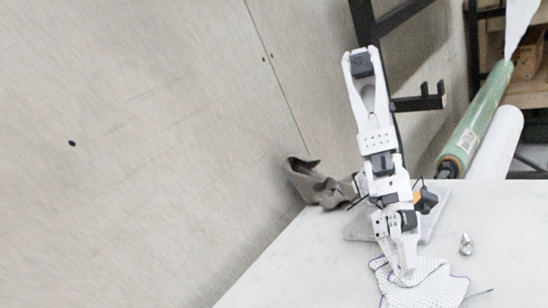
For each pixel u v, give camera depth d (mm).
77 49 406
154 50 480
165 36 490
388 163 456
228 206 624
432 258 519
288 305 539
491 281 489
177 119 521
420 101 844
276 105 692
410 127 1300
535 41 1856
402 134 1245
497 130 1511
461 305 469
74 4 398
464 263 526
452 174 989
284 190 746
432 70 1419
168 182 522
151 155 495
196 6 523
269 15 647
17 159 374
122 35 444
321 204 696
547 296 450
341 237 642
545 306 440
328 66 821
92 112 427
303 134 776
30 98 376
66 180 414
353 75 447
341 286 546
